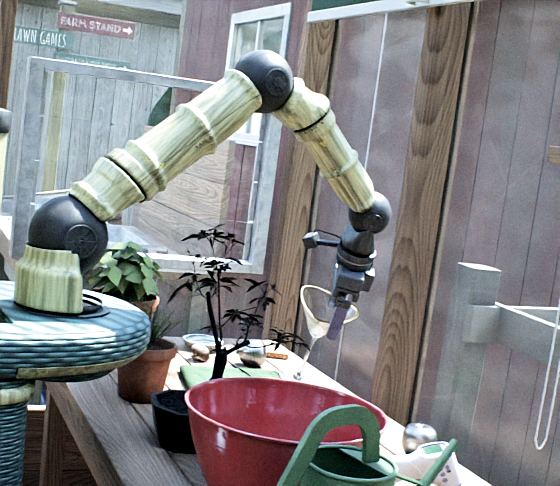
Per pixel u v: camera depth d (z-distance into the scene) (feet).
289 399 4.533
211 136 4.406
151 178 4.290
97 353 3.994
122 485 4.232
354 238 5.146
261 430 4.491
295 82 4.680
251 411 4.490
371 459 3.525
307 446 3.317
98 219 4.200
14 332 3.794
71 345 3.899
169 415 4.656
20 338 3.780
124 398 5.424
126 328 4.165
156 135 4.346
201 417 3.802
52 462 6.744
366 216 5.063
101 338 4.005
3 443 3.849
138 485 4.204
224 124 4.457
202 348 6.549
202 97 4.471
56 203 4.159
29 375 3.832
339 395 4.460
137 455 4.579
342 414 3.389
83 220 4.126
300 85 4.682
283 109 4.676
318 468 3.357
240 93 4.483
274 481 3.717
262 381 4.520
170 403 4.836
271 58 4.547
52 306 4.079
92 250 4.154
